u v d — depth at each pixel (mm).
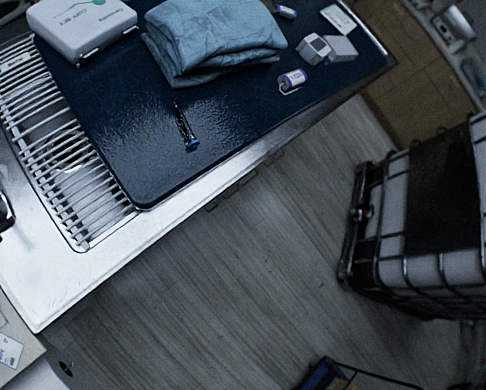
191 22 435
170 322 1256
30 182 397
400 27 1680
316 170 1863
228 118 546
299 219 1702
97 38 426
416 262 1208
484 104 1526
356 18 990
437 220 1149
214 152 513
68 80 432
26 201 386
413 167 1443
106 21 432
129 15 455
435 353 1969
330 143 1993
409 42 1704
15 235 366
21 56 429
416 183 1375
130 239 443
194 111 519
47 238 388
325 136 1991
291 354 1452
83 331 1087
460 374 2093
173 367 1200
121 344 1139
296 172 1787
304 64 691
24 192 387
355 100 2287
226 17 480
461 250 974
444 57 1570
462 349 2177
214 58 477
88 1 427
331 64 744
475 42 1662
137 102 477
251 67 602
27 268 363
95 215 562
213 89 550
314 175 1844
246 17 505
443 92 1734
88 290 393
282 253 1594
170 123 493
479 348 1930
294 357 1454
